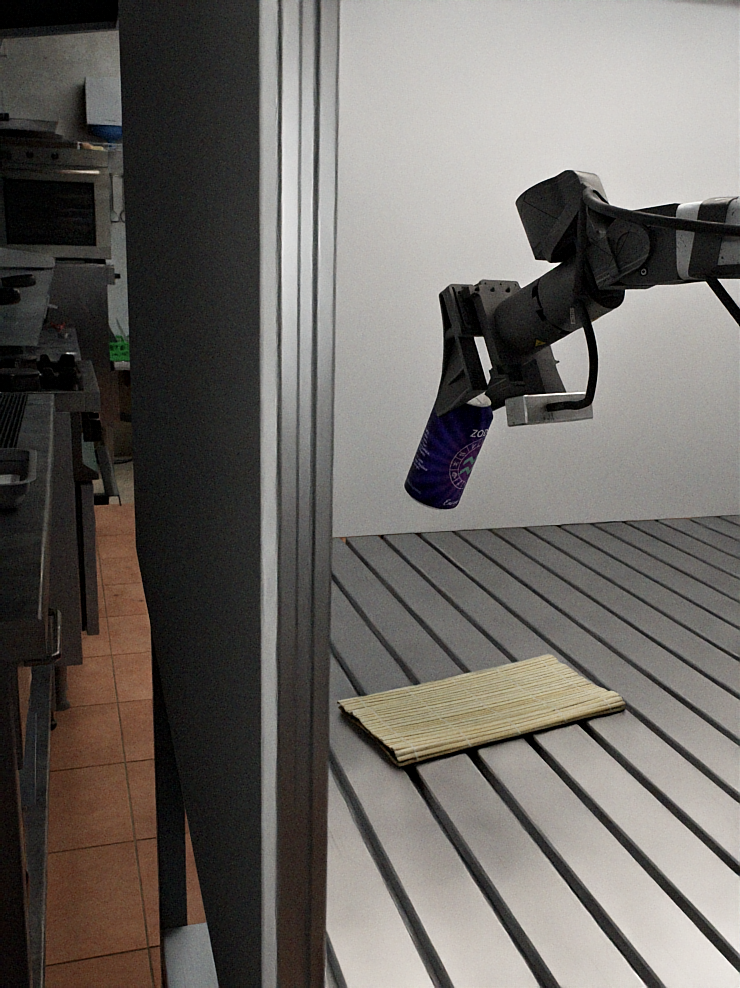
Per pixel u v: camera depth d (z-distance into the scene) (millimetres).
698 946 586
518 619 1141
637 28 1385
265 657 354
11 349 3486
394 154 1331
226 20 370
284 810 370
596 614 1142
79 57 5447
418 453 981
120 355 5328
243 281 357
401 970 560
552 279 827
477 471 1474
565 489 1523
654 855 675
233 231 375
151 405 897
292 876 378
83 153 4996
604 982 554
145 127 820
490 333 876
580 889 644
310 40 314
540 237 825
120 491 5122
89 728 2547
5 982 1016
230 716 445
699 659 1018
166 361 711
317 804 373
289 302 327
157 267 756
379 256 1357
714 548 1425
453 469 964
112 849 2029
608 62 1385
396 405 1414
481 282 896
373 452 1421
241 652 402
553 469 1509
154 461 889
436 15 1304
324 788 373
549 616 1132
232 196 374
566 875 663
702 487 1593
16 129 4883
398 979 553
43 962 1420
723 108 1450
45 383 2599
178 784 1402
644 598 1202
